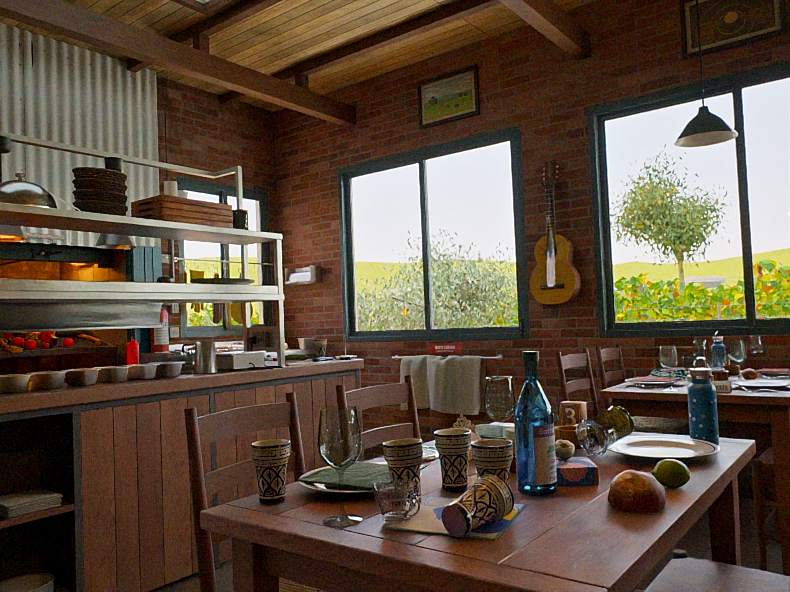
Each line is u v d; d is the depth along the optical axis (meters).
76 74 4.658
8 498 2.445
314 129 5.934
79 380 2.625
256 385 3.226
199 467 1.545
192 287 2.963
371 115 5.519
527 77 4.632
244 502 1.329
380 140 5.460
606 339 4.272
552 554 0.969
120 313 3.023
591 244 4.337
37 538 2.609
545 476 1.281
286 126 6.163
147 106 5.092
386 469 1.442
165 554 2.781
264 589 1.265
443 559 0.967
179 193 3.084
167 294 2.847
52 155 4.489
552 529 1.083
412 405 2.248
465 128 4.946
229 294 3.114
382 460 1.681
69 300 2.604
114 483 2.622
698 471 1.432
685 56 3.959
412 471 1.246
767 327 3.702
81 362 5.374
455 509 1.051
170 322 5.248
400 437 2.196
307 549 1.097
